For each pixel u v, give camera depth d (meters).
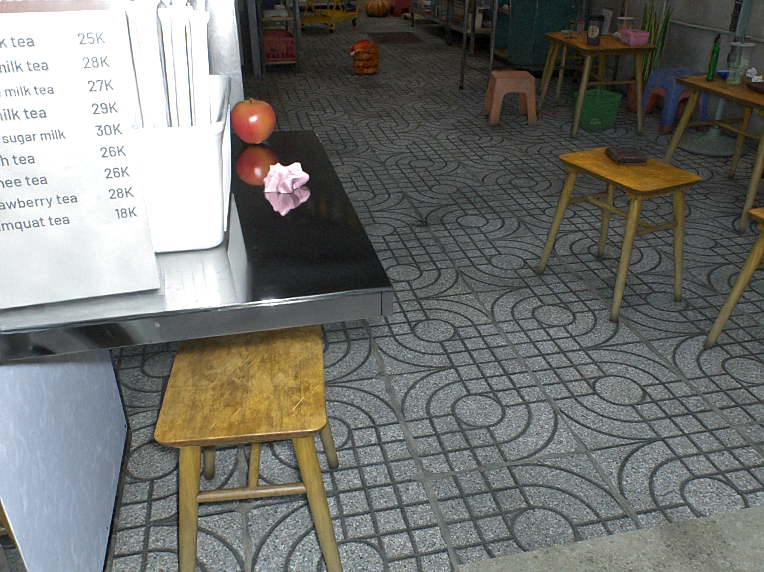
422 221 2.827
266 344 1.219
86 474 0.982
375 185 3.221
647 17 4.273
